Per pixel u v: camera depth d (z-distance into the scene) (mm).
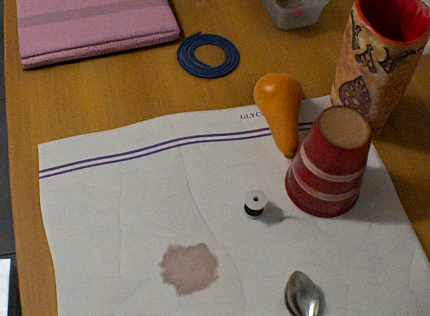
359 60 743
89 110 856
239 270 723
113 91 879
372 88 754
